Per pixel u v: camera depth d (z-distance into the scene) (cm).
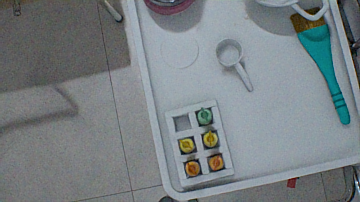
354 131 74.6
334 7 75.6
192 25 78.3
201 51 77.7
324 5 71.4
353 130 74.6
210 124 73.2
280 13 77.6
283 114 75.6
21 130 156.3
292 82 76.2
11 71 159.0
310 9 76.8
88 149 154.1
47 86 157.5
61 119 155.9
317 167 72.7
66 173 153.6
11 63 159.3
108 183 152.4
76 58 158.0
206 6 78.5
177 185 75.3
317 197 147.7
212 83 76.9
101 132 154.5
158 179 151.6
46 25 160.2
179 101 76.9
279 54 76.8
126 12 158.9
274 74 76.5
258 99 76.2
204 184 75.1
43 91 157.4
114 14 151.4
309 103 75.6
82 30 159.1
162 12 76.3
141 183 151.7
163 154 74.5
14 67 159.1
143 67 76.3
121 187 152.0
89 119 155.3
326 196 147.6
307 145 74.8
